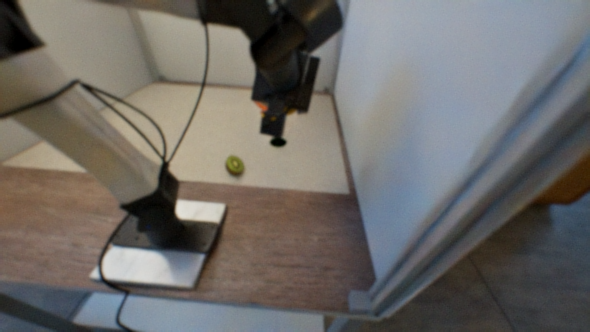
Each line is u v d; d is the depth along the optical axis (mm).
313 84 369
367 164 497
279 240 447
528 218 1636
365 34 606
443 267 223
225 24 212
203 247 400
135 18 995
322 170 631
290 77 304
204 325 839
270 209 511
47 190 527
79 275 376
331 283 384
